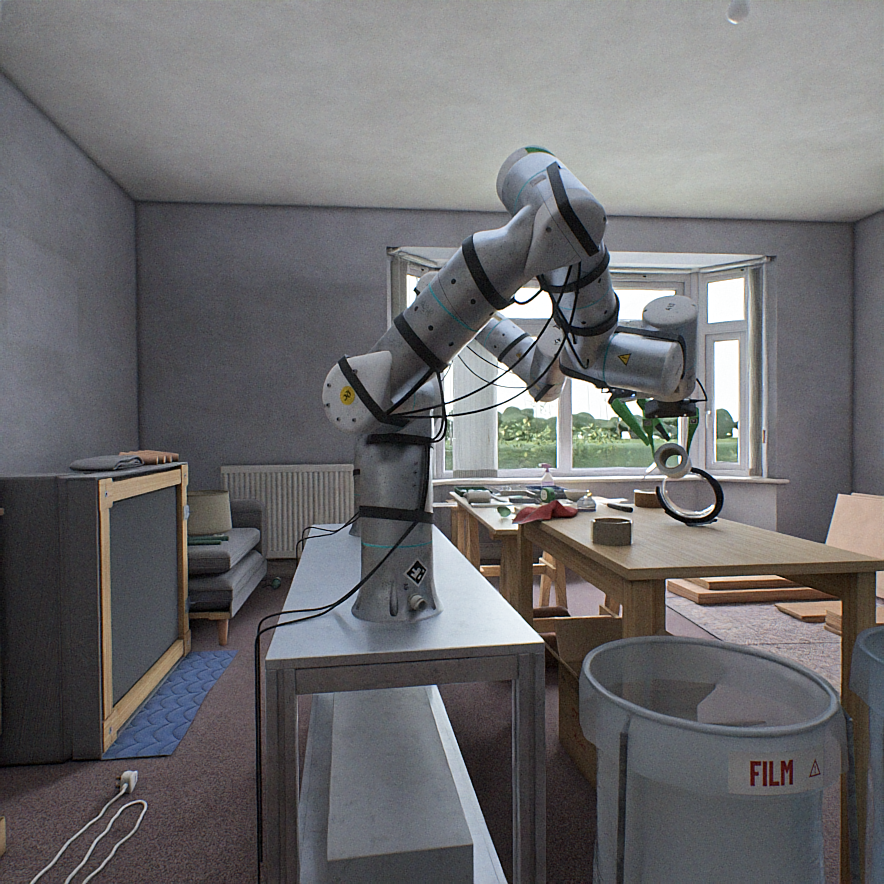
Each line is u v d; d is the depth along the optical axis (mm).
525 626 969
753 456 4516
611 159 3388
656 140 3169
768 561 1139
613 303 1040
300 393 4070
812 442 4466
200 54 2416
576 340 1081
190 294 3985
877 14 2214
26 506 1777
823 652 2624
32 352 2735
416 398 1009
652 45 2383
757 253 4395
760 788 696
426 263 4450
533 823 909
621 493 4730
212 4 2134
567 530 1506
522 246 828
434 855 1051
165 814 1560
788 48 2409
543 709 901
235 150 3243
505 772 1738
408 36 2316
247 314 4025
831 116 2939
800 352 4444
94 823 1526
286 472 3977
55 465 2922
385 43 2357
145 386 3965
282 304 4048
